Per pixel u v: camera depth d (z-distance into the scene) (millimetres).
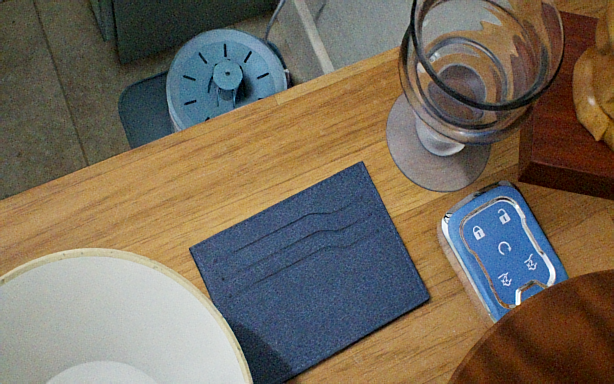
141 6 1451
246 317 493
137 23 1484
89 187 514
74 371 469
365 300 502
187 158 526
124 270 437
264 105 541
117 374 472
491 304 492
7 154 1491
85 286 443
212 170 525
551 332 450
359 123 543
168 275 432
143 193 516
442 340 504
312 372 491
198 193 519
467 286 502
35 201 508
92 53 1567
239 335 489
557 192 541
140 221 510
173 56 1579
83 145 1509
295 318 495
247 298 496
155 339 458
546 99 532
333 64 1458
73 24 1582
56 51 1561
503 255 503
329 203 519
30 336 448
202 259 501
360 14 1284
